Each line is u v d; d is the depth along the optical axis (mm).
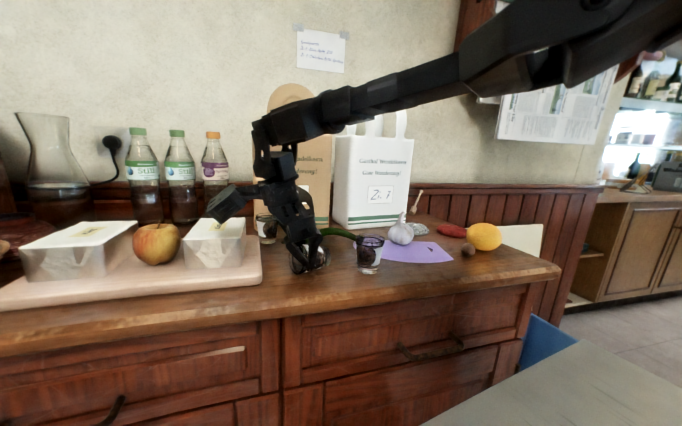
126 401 360
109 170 712
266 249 544
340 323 430
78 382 332
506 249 604
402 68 871
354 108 245
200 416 391
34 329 292
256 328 382
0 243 379
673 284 2117
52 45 623
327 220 691
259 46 739
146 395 366
